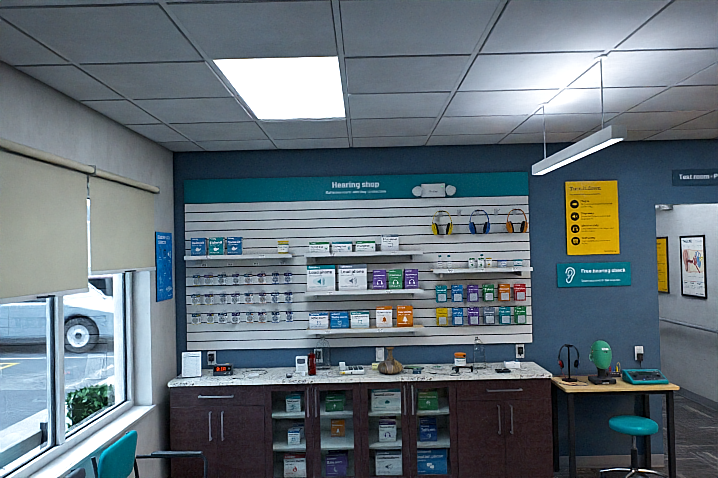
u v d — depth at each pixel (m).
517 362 4.624
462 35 2.391
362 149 4.897
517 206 4.856
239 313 4.810
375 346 4.865
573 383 4.535
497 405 4.361
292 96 3.305
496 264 4.848
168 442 4.627
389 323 4.722
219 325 4.849
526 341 4.835
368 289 4.768
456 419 4.368
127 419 3.929
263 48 2.491
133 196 3.959
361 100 3.380
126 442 3.309
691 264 6.806
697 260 6.682
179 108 3.463
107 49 2.458
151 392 4.288
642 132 4.527
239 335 4.847
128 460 3.358
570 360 4.855
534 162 4.888
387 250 4.733
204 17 2.153
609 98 3.469
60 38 2.323
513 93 3.303
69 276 3.073
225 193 4.866
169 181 4.800
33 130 2.820
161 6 2.272
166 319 4.649
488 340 4.836
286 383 4.364
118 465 3.221
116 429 3.705
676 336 7.186
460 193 4.857
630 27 2.347
